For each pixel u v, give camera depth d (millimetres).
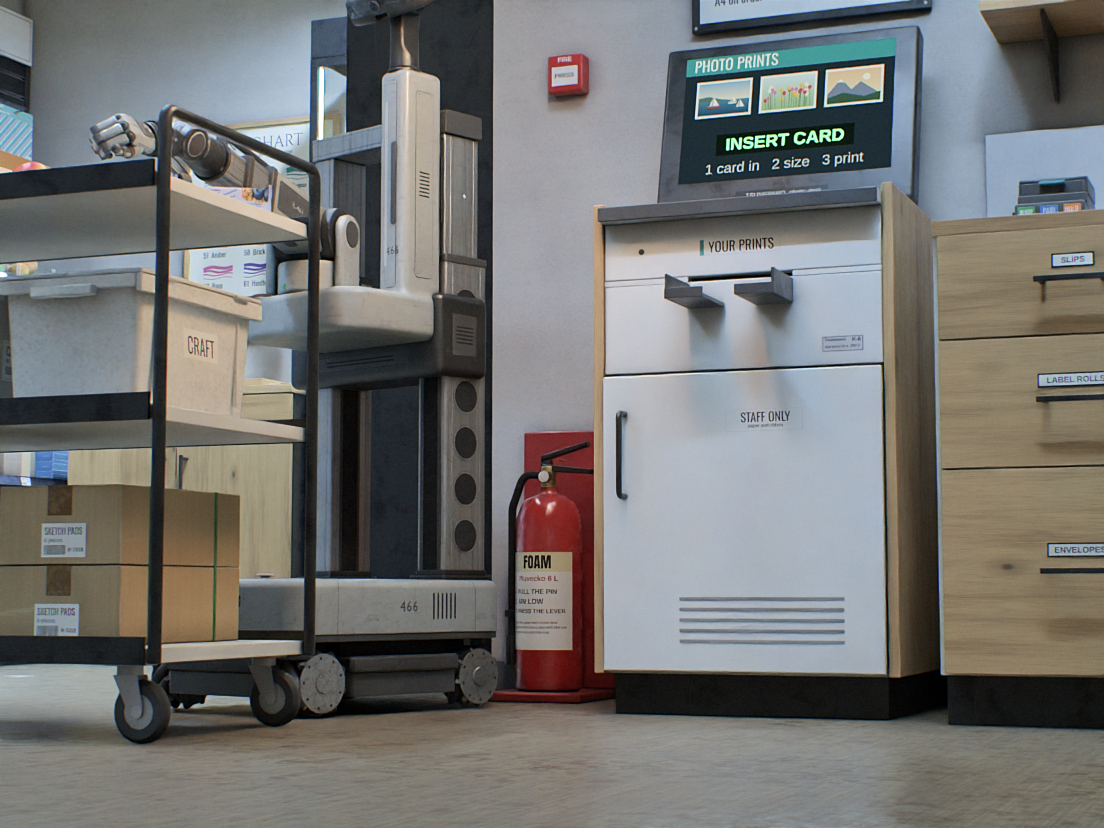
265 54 6872
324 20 6284
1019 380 3356
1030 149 4021
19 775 2476
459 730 3278
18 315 3181
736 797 2207
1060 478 3315
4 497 3154
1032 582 3317
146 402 2984
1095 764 2628
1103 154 3964
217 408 3333
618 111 4393
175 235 3451
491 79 4636
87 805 2127
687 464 3666
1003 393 3364
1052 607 3301
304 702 3568
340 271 3887
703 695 3668
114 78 7107
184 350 3209
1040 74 4043
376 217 4720
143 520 3129
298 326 3819
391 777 2447
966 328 3398
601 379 3760
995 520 3350
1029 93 4048
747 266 3674
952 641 3359
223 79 6929
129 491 3094
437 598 3826
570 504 4181
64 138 7167
